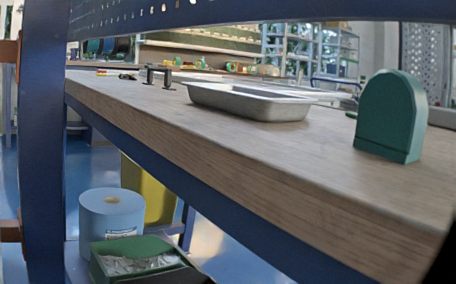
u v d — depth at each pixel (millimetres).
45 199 681
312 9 205
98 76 977
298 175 170
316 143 251
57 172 685
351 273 135
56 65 658
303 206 162
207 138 264
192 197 322
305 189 162
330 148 232
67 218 1801
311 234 152
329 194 145
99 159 3023
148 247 1113
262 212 194
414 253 82
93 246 1027
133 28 534
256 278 1233
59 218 699
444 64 1852
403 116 179
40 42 639
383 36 6284
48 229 691
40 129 661
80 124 3672
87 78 859
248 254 1458
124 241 1071
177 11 398
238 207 253
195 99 473
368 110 221
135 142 468
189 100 520
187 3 376
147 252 1115
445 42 1819
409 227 90
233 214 258
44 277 700
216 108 429
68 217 1816
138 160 456
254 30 4468
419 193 116
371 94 219
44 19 636
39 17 632
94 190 1283
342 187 144
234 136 271
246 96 351
